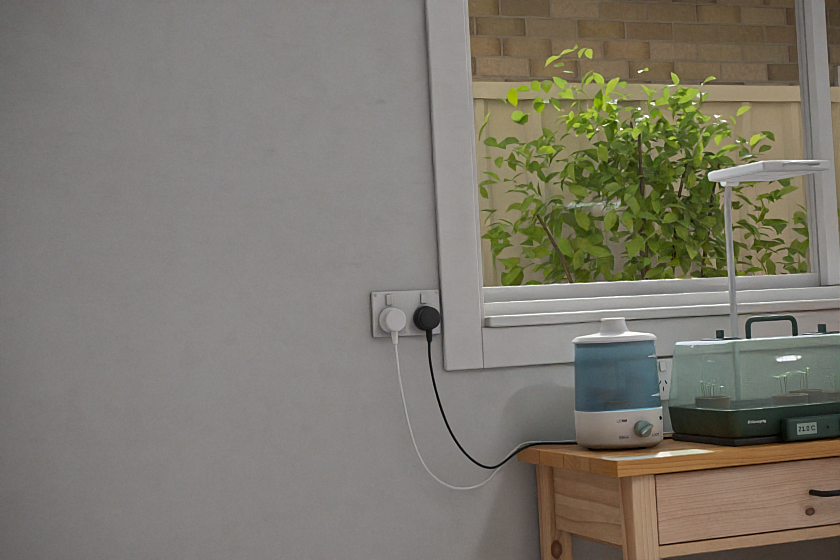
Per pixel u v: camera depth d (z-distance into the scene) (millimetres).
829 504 2199
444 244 2331
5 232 2088
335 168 2281
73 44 2138
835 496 2204
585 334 2419
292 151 2256
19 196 2098
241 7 2237
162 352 2164
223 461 2190
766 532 2163
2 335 2079
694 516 2110
